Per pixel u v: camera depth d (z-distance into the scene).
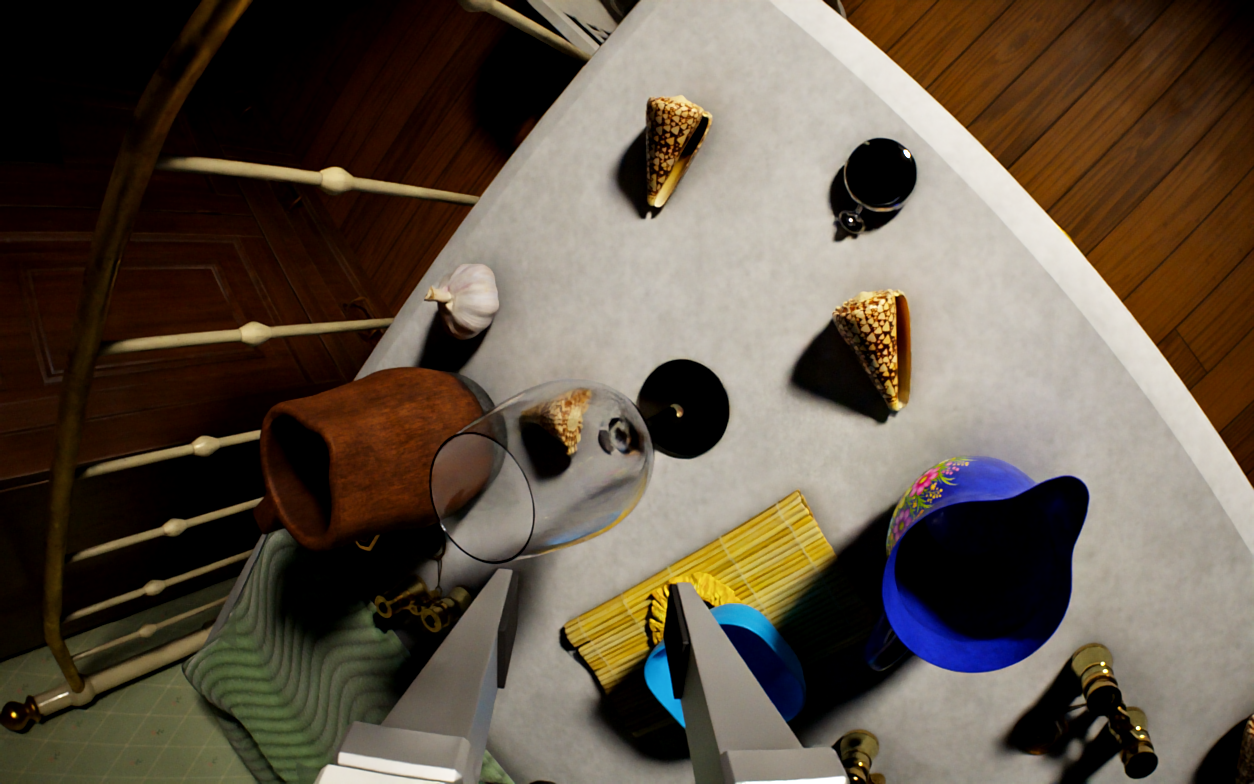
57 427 0.392
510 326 0.521
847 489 0.420
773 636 0.405
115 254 0.327
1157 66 0.755
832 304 0.412
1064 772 0.365
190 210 0.988
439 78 1.312
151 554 0.851
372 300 1.226
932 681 0.406
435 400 0.465
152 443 0.683
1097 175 0.823
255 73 1.620
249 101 1.288
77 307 0.340
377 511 0.410
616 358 0.483
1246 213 0.723
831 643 0.424
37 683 0.724
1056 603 0.270
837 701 0.438
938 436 0.391
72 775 0.675
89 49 1.003
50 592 0.512
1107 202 0.821
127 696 0.843
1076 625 0.361
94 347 0.365
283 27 1.551
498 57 1.241
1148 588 0.337
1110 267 0.830
